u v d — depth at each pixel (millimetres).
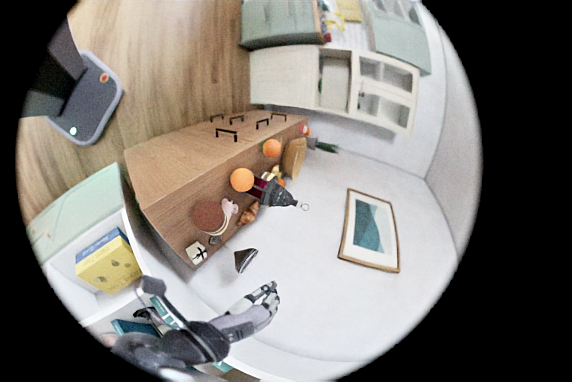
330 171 1070
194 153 464
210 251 457
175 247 305
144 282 63
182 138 633
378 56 538
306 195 831
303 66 1046
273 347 122
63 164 245
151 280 71
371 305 150
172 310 61
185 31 663
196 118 1101
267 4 705
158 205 246
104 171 471
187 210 322
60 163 221
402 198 613
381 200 653
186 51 769
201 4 589
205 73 1003
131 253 248
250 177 397
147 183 302
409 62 340
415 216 412
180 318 59
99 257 148
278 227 632
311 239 545
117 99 396
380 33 401
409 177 823
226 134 652
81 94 209
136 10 257
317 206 736
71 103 172
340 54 883
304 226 621
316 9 523
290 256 482
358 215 606
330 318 187
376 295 178
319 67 1047
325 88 1294
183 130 783
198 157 435
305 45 917
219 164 382
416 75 328
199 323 62
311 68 1016
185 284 330
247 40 1050
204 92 1073
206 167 365
